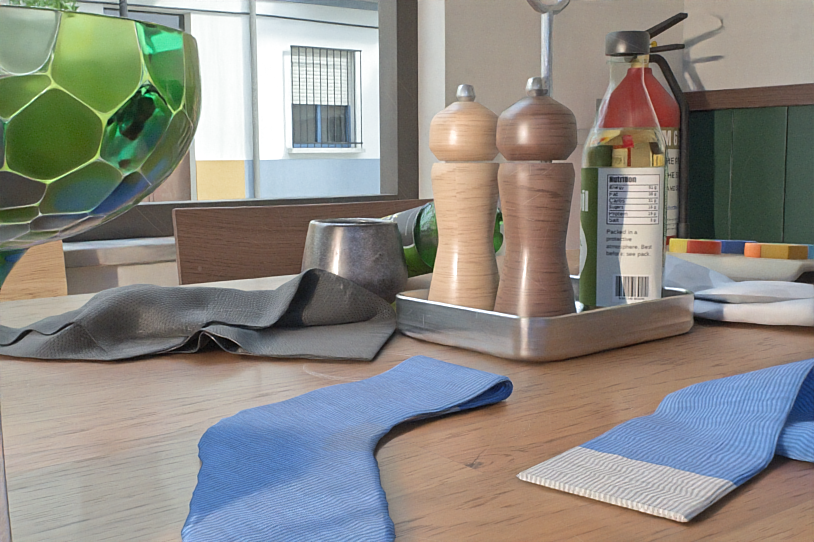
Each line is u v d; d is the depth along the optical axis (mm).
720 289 672
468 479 353
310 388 493
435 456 380
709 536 298
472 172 606
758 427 377
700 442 382
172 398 475
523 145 553
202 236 1281
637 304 590
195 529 300
